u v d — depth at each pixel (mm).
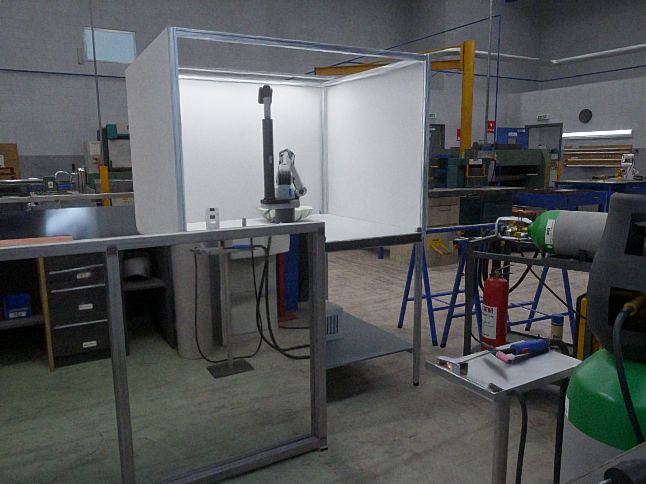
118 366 1840
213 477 2094
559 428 1536
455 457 2282
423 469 2197
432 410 2707
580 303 2491
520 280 3199
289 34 14515
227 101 3363
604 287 881
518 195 7511
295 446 2284
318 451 2341
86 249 1733
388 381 3064
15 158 11564
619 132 10985
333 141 3649
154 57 2315
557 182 8436
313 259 2230
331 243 2537
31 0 11343
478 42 15876
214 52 13524
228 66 13764
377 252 7230
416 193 2896
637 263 836
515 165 10206
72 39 11844
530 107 12919
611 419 868
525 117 13072
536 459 2260
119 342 1830
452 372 1293
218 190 3419
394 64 2918
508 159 10070
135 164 3017
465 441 2409
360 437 2454
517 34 16678
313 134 3693
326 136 3712
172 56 2087
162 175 2389
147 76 2488
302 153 3673
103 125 12425
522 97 13093
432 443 2396
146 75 2507
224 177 3426
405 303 3934
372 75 3165
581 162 11881
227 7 13532
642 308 864
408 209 2972
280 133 3571
